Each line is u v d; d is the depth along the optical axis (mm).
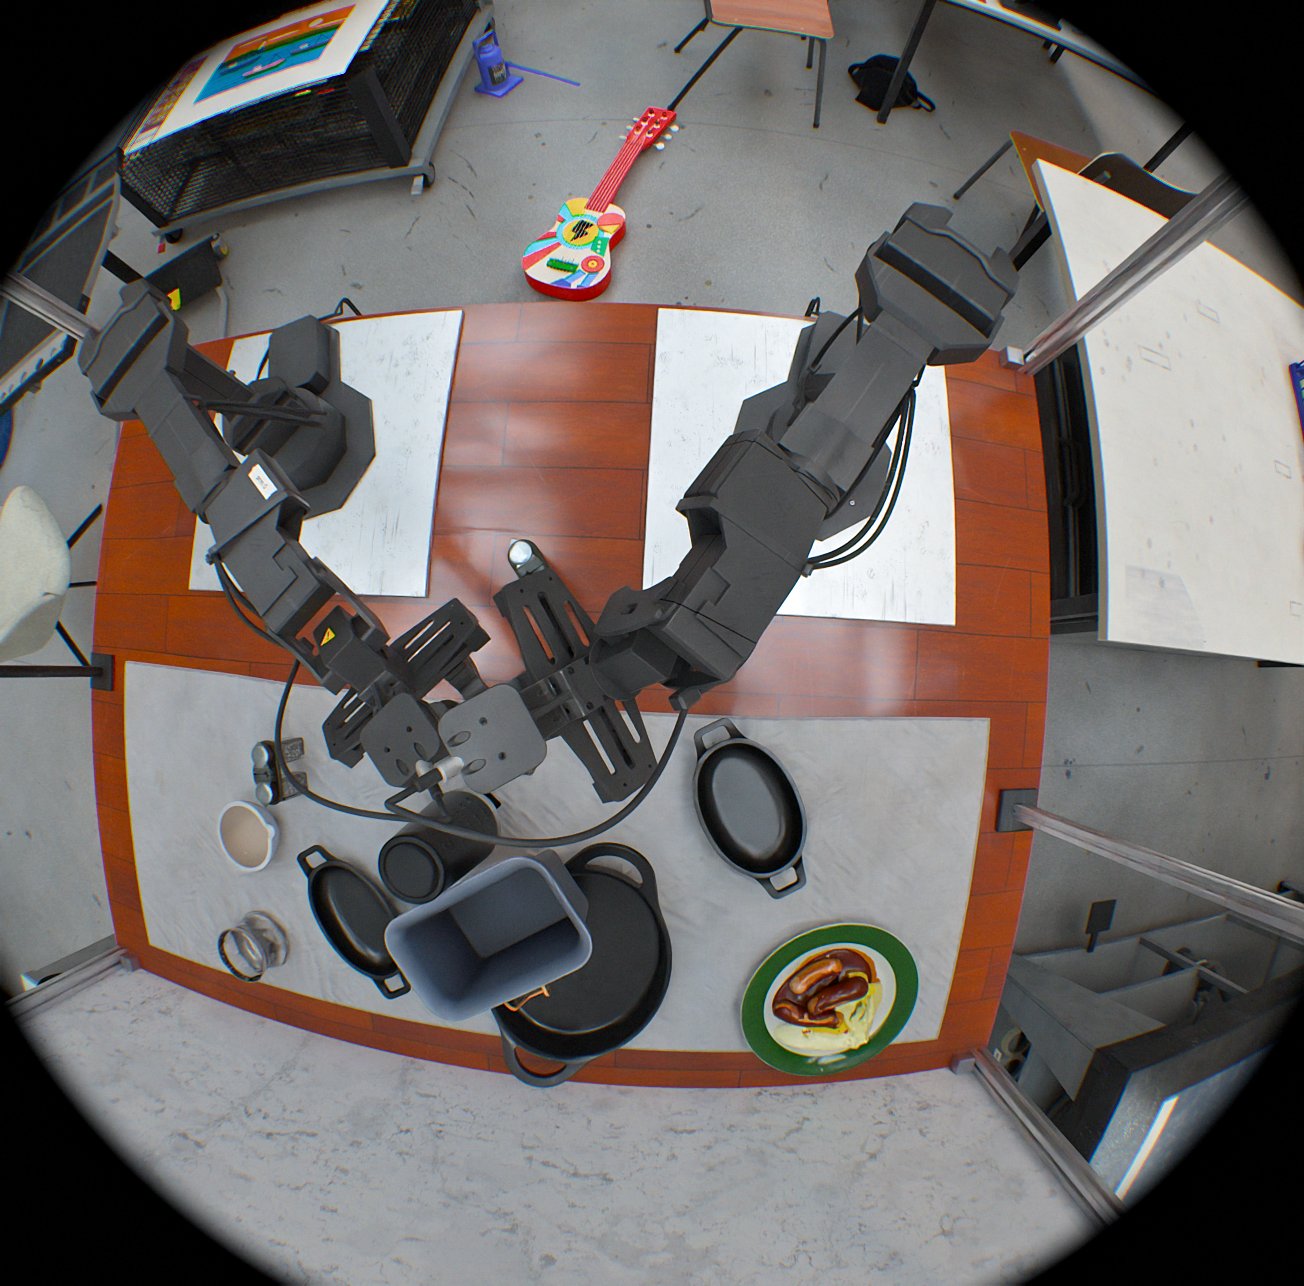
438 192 1722
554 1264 423
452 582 824
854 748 814
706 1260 440
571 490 827
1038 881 1642
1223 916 1500
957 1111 673
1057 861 1644
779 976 792
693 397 821
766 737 815
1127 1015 1043
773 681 818
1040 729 814
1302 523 774
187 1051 633
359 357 826
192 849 810
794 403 685
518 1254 432
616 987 799
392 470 819
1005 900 806
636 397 831
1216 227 363
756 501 328
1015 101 1745
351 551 816
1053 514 1269
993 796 812
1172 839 1642
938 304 365
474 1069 799
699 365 823
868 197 1718
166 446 382
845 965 793
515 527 826
